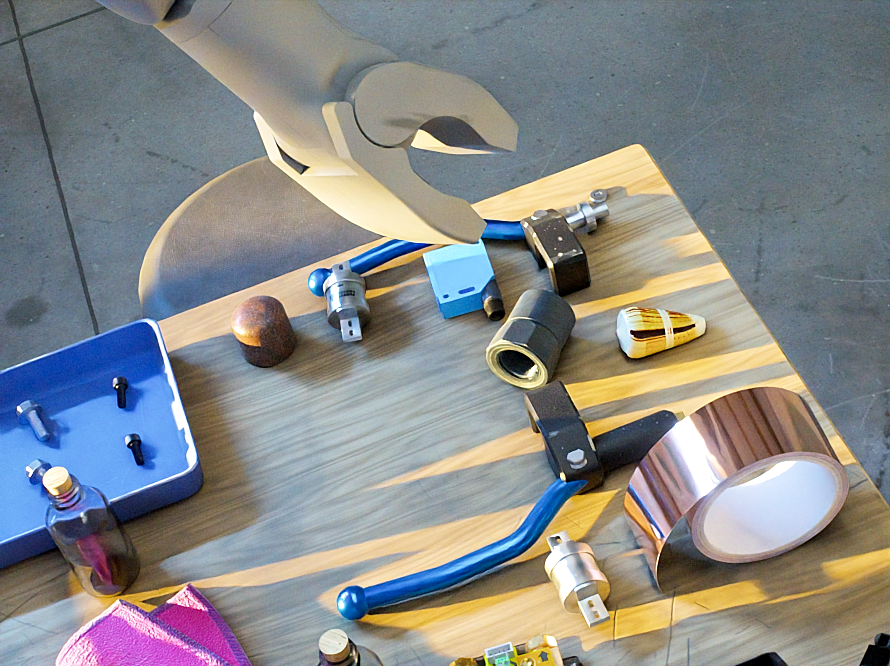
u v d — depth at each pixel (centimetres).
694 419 94.1
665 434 95.1
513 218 120.3
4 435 114.9
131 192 256.7
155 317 156.6
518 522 102.3
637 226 117.4
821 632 93.4
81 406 115.4
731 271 222.6
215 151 259.6
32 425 113.6
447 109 91.5
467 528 102.7
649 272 114.3
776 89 245.1
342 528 104.5
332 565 102.8
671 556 98.6
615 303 112.9
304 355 115.1
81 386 116.7
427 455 107.2
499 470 105.3
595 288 114.2
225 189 165.7
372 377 112.5
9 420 115.7
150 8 82.8
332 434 109.8
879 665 81.9
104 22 288.6
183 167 258.4
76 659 99.5
